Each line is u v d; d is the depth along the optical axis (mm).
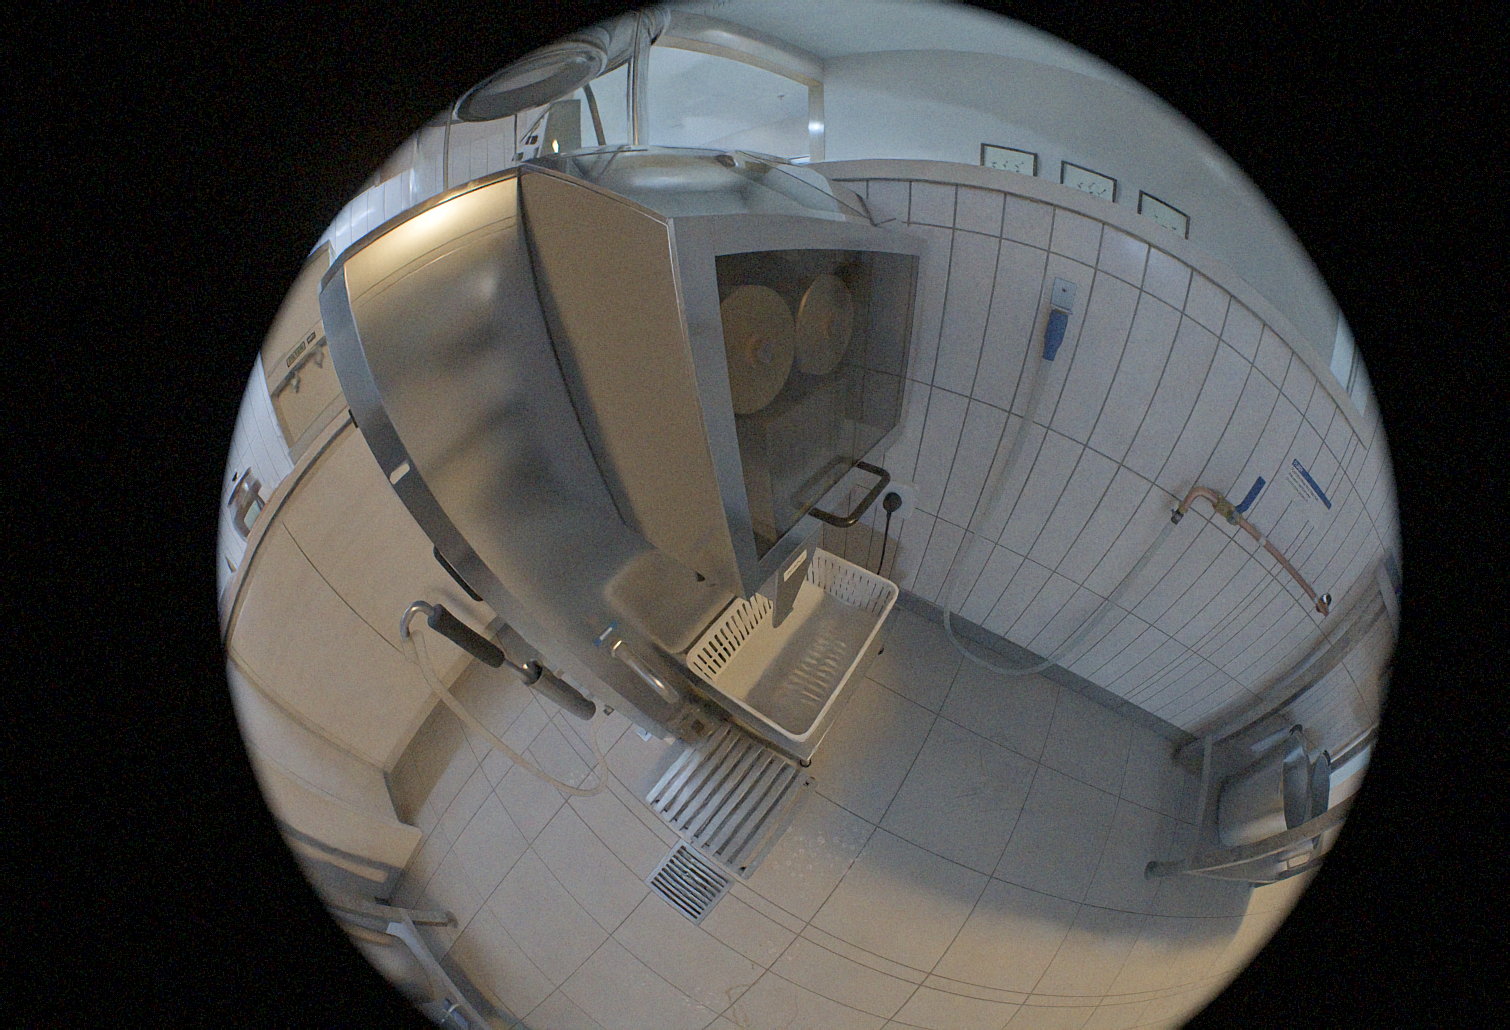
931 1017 289
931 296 416
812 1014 323
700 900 510
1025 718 752
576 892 469
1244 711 394
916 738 746
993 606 781
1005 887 493
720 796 633
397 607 512
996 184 224
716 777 659
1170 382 276
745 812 613
